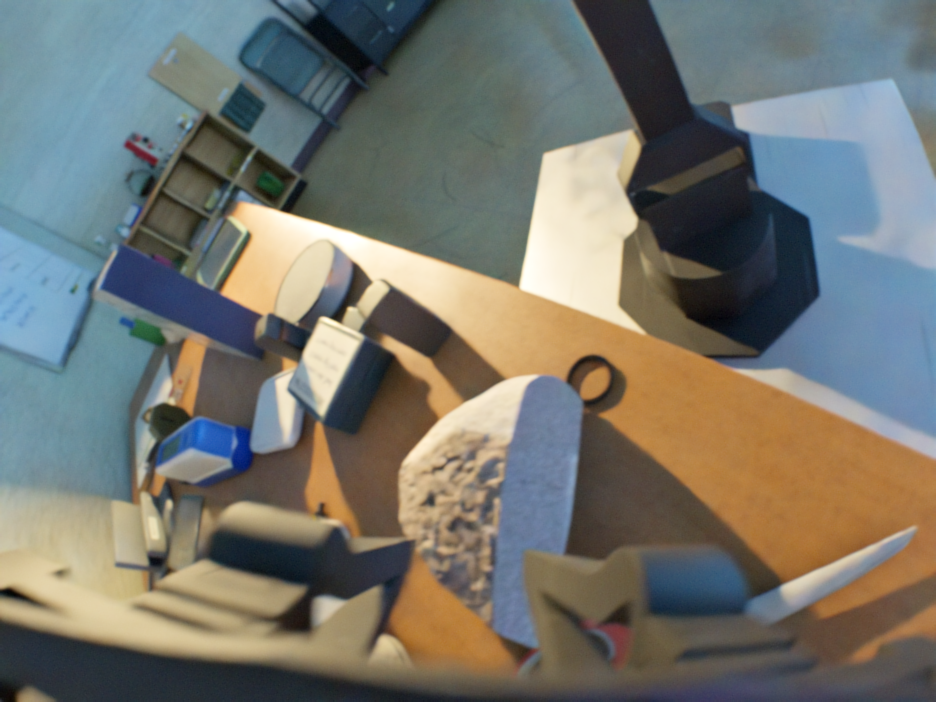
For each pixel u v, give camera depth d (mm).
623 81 235
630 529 211
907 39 731
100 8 1924
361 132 2772
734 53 1114
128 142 2176
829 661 128
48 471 726
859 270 301
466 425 233
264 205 2902
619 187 510
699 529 189
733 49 1121
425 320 330
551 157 609
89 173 2326
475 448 221
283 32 2741
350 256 511
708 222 322
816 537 153
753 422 191
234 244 853
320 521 68
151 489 722
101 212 2473
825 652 131
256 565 60
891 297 276
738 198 296
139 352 1632
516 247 1421
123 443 1016
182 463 461
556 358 281
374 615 96
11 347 960
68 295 1597
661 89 236
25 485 646
